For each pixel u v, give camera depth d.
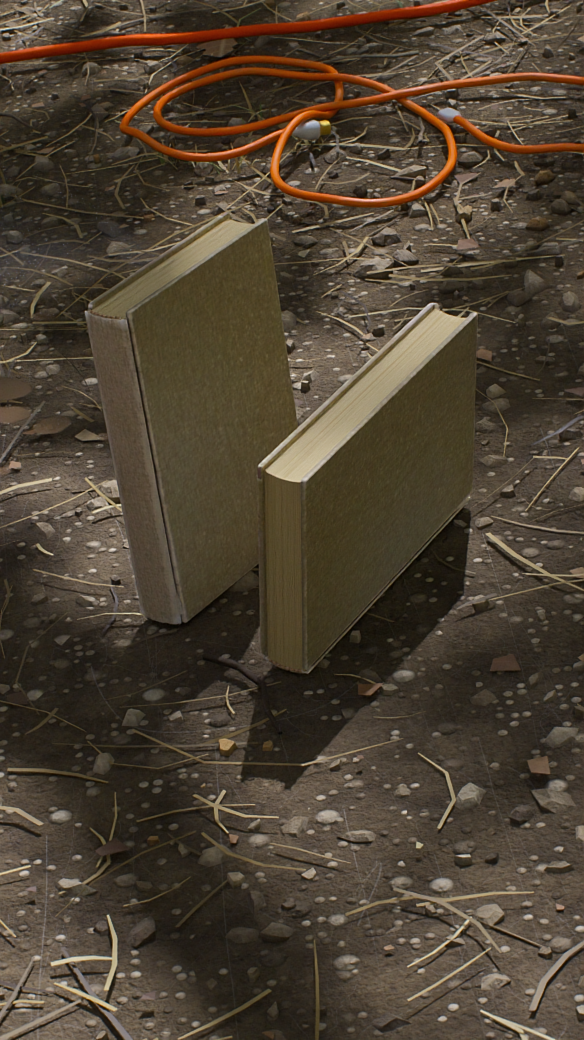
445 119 2.061
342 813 1.351
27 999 1.261
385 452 1.458
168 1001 1.247
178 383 1.461
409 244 1.892
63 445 1.712
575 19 2.227
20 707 1.468
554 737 1.379
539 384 1.704
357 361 1.762
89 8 2.398
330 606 1.451
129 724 1.439
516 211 1.931
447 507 1.555
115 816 1.369
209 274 1.463
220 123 2.134
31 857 1.353
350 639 1.481
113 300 1.437
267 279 1.505
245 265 1.486
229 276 1.477
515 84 2.128
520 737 1.386
